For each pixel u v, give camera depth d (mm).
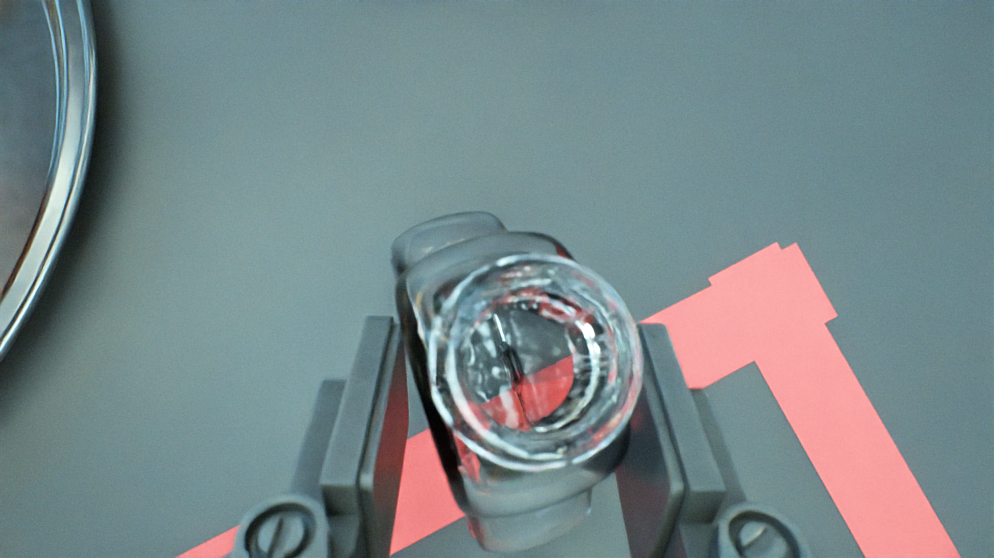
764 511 87
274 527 83
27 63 253
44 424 231
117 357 237
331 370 243
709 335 257
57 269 241
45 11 258
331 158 258
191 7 264
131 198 248
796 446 252
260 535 82
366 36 268
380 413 98
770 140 275
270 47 264
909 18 291
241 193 252
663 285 259
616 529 241
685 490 89
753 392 255
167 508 230
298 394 240
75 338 237
